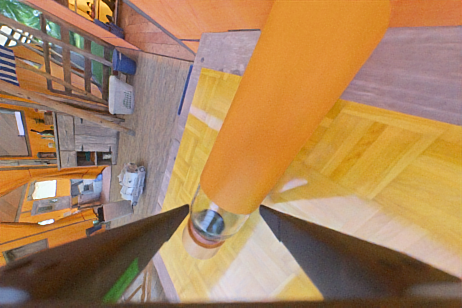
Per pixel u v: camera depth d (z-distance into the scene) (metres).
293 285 0.130
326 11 0.055
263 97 0.073
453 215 0.073
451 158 0.073
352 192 0.100
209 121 0.199
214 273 0.205
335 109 0.104
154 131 1.662
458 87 0.072
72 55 5.134
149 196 1.853
